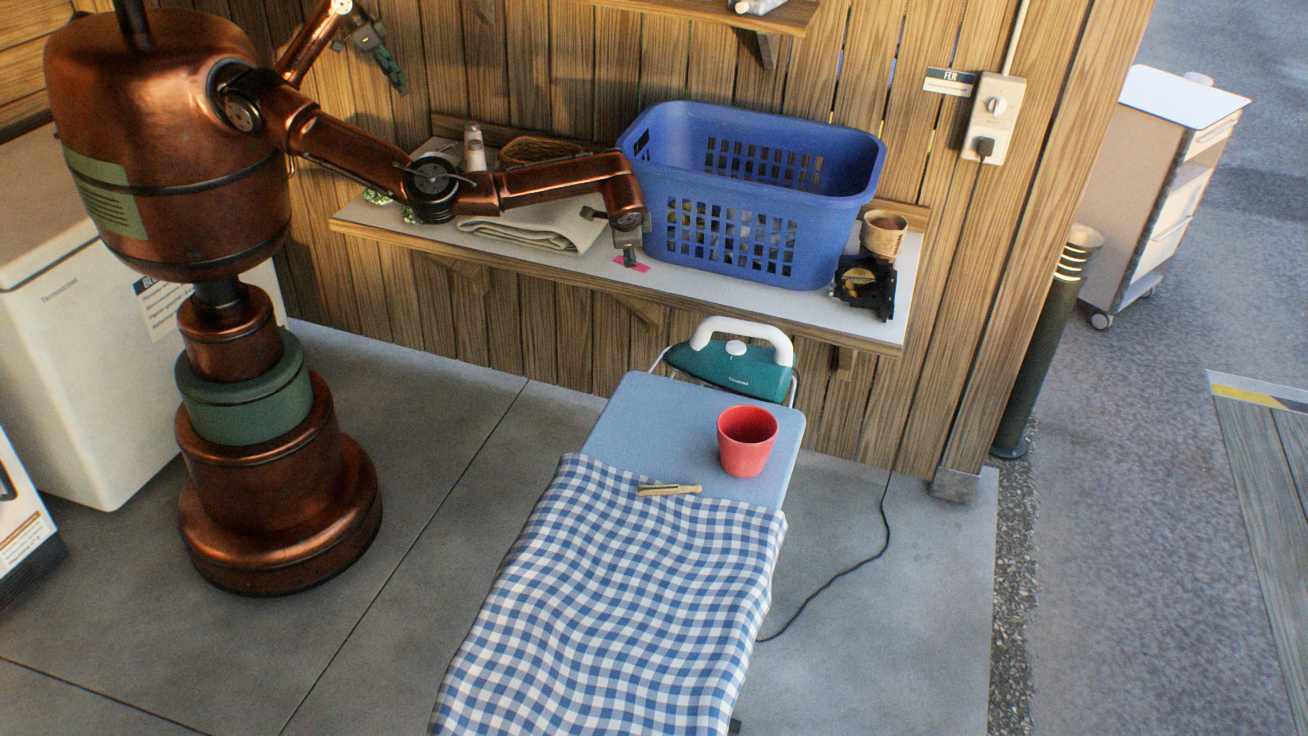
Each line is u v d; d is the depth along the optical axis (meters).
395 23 2.457
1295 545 2.759
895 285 1.945
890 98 2.165
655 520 1.534
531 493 2.755
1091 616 2.508
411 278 2.987
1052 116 2.103
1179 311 3.754
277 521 2.313
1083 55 1.979
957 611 2.493
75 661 2.227
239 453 2.167
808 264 2.015
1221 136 3.317
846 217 1.928
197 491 2.322
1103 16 1.923
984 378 2.535
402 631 2.349
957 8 2.004
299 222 2.998
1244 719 2.281
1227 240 4.261
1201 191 3.506
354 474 2.500
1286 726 2.273
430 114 2.601
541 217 2.151
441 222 1.730
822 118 2.246
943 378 2.577
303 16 2.539
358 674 2.244
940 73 2.092
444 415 3.007
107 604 2.360
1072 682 2.340
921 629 2.441
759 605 1.423
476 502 2.714
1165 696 2.321
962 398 2.599
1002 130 2.077
